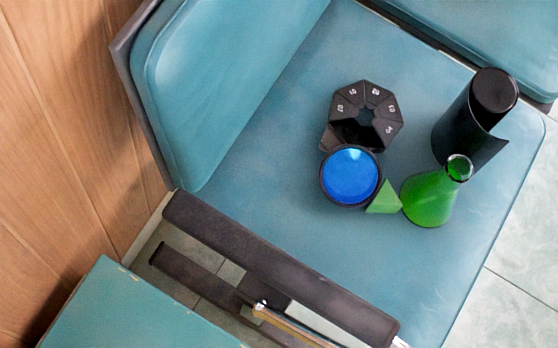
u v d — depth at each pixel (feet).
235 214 3.278
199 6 2.106
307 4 2.995
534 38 3.740
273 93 3.488
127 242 4.176
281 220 3.285
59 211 2.771
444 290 3.269
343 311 2.531
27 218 2.490
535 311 4.785
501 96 2.982
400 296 3.234
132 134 3.115
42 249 2.825
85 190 2.949
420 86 3.574
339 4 3.685
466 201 3.407
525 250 4.915
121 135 2.971
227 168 3.343
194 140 2.603
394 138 3.471
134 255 4.548
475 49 3.720
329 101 3.496
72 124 2.407
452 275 3.295
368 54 3.599
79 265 3.475
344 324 2.520
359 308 2.540
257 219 3.277
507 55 3.703
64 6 1.879
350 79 3.547
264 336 4.555
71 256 3.262
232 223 2.590
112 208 3.468
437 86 3.584
